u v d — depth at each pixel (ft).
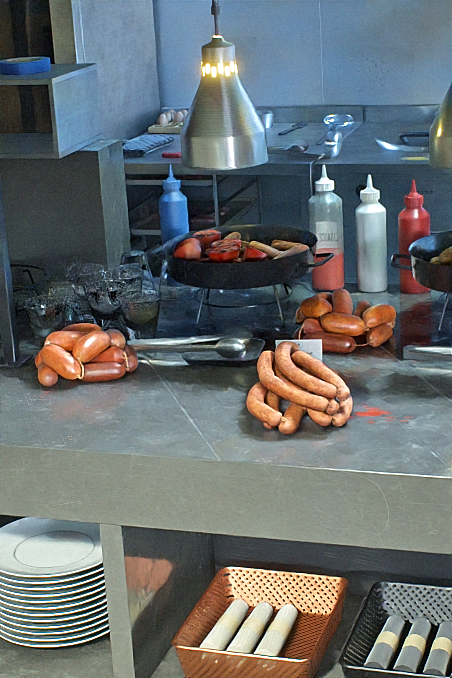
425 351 8.556
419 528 7.147
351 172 15.006
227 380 8.549
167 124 17.564
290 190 18.070
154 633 8.263
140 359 9.023
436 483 7.041
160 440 7.695
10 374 8.893
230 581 8.953
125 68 17.011
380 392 8.199
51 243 10.481
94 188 10.232
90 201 10.275
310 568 9.081
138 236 18.500
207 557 9.134
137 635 8.003
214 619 8.721
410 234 9.900
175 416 8.026
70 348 8.755
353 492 7.198
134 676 7.992
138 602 7.996
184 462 7.448
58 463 7.693
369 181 9.971
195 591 8.935
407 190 15.011
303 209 15.539
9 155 10.029
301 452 7.420
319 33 17.312
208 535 9.134
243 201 17.828
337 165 15.025
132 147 16.143
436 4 16.781
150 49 17.757
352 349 8.888
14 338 9.051
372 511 7.199
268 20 17.465
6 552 8.744
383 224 10.013
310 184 15.424
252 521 7.433
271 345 9.136
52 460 7.699
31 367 8.999
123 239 10.651
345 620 8.731
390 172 14.873
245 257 9.479
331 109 17.418
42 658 8.513
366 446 7.445
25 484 7.803
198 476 7.448
